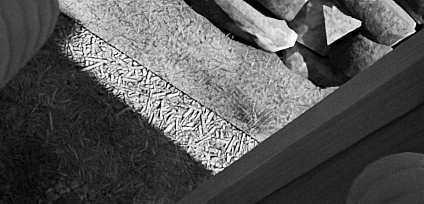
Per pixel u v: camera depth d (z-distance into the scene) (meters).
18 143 1.222
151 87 1.399
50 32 0.095
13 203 1.181
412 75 0.760
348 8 1.450
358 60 1.509
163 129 1.374
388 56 0.802
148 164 1.329
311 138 0.879
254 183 0.980
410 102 0.788
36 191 1.204
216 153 1.409
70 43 1.353
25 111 1.256
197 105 1.433
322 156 0.897
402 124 0.838
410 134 0.846
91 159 1.279
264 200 1.030
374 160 0.898
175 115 1.399
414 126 0.835
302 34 1.527
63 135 1.272
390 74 0.774
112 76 1.367
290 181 0.953
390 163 0.100
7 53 0.074
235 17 1.502
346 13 1.460
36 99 1.275
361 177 0.102
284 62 1.580
